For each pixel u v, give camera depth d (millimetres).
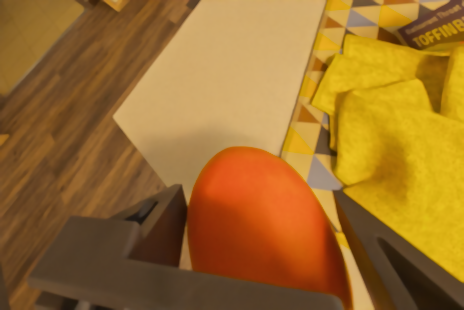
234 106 207
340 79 181
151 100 237
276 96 200
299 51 214
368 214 70
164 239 74
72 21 1714
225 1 276
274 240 71
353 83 176
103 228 63
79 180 1049
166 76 247
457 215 120
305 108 185
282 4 248
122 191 964
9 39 1862
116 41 1450
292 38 223
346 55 194
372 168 147
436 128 134
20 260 950
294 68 208
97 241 60
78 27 1652
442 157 129
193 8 1380
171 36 1325
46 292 58
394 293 52
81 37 1582
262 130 189
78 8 1778
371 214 70
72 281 52
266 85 208
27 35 1809
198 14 279
